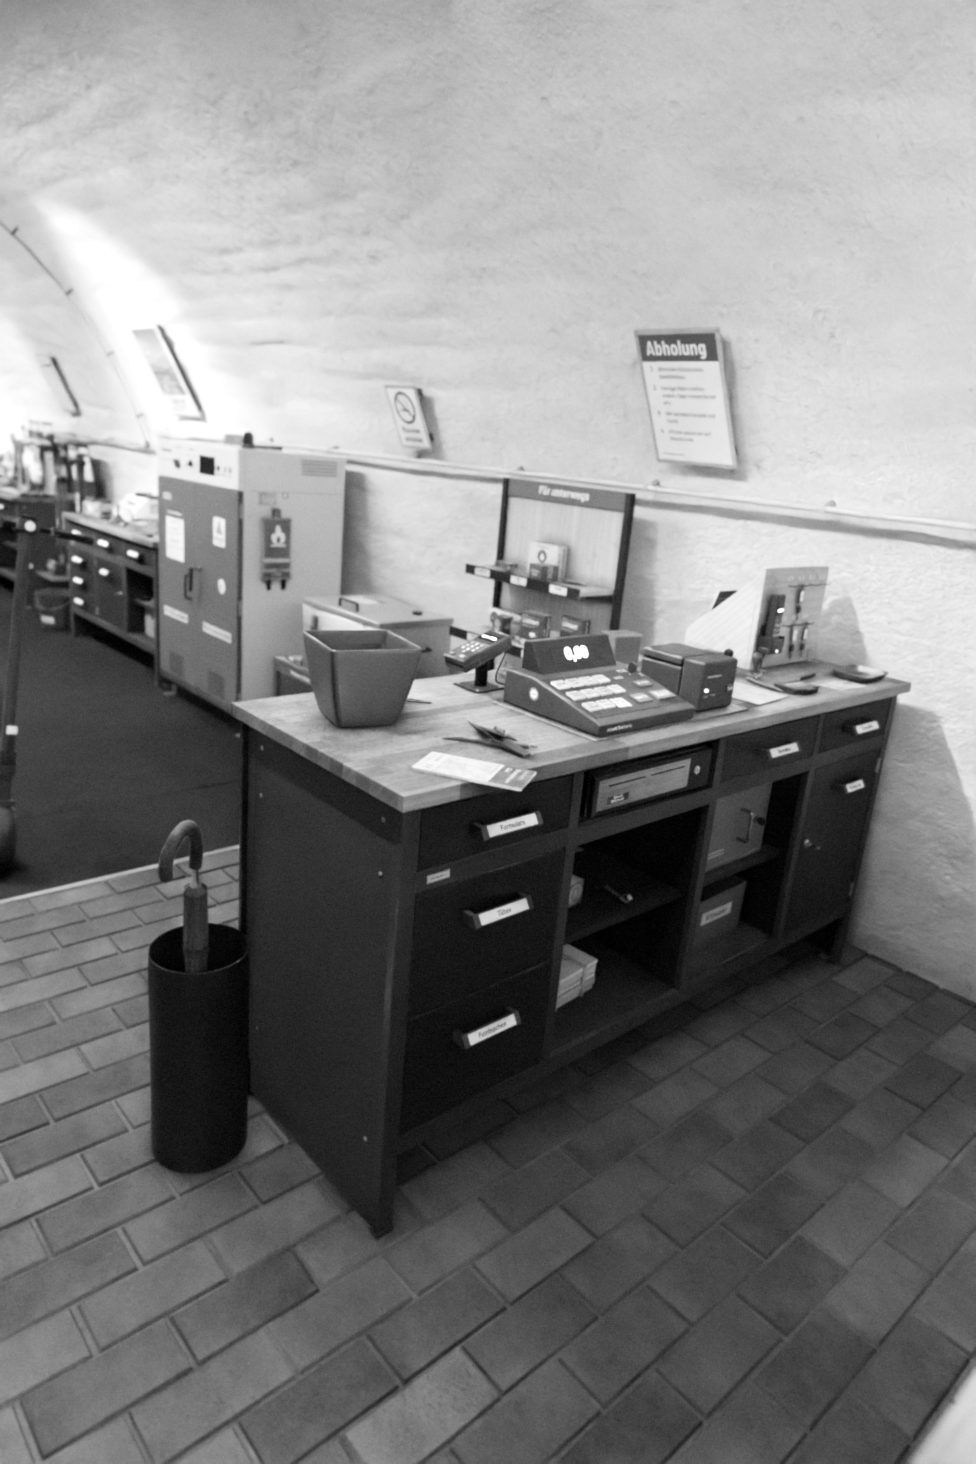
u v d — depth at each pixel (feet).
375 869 5.448
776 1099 7.693
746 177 7.889
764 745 7.660
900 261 7.556
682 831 7.611
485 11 8.061
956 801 9.316
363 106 9.954
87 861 10.661
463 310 11.646
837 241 7.791
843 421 8.834
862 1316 5.768
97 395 22.657
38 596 21.233
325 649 5.885
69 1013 7.958
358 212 11.589
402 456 14.582
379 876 5.425
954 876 9.436
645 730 6.620
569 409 11.383
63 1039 7.627
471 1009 6.028
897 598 9.289
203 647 15.739
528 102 8.650
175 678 16.758
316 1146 6.459
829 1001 9.203
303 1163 6.568
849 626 9.776
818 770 8.438
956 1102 7.861
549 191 9.395
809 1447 4.962
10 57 12.489
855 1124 7.483
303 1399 4.972
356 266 12.532
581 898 7.326
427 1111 6.005
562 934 6.471
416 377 13.204
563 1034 7.076
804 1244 6.271
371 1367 5.175
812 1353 5.495
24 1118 6.745
